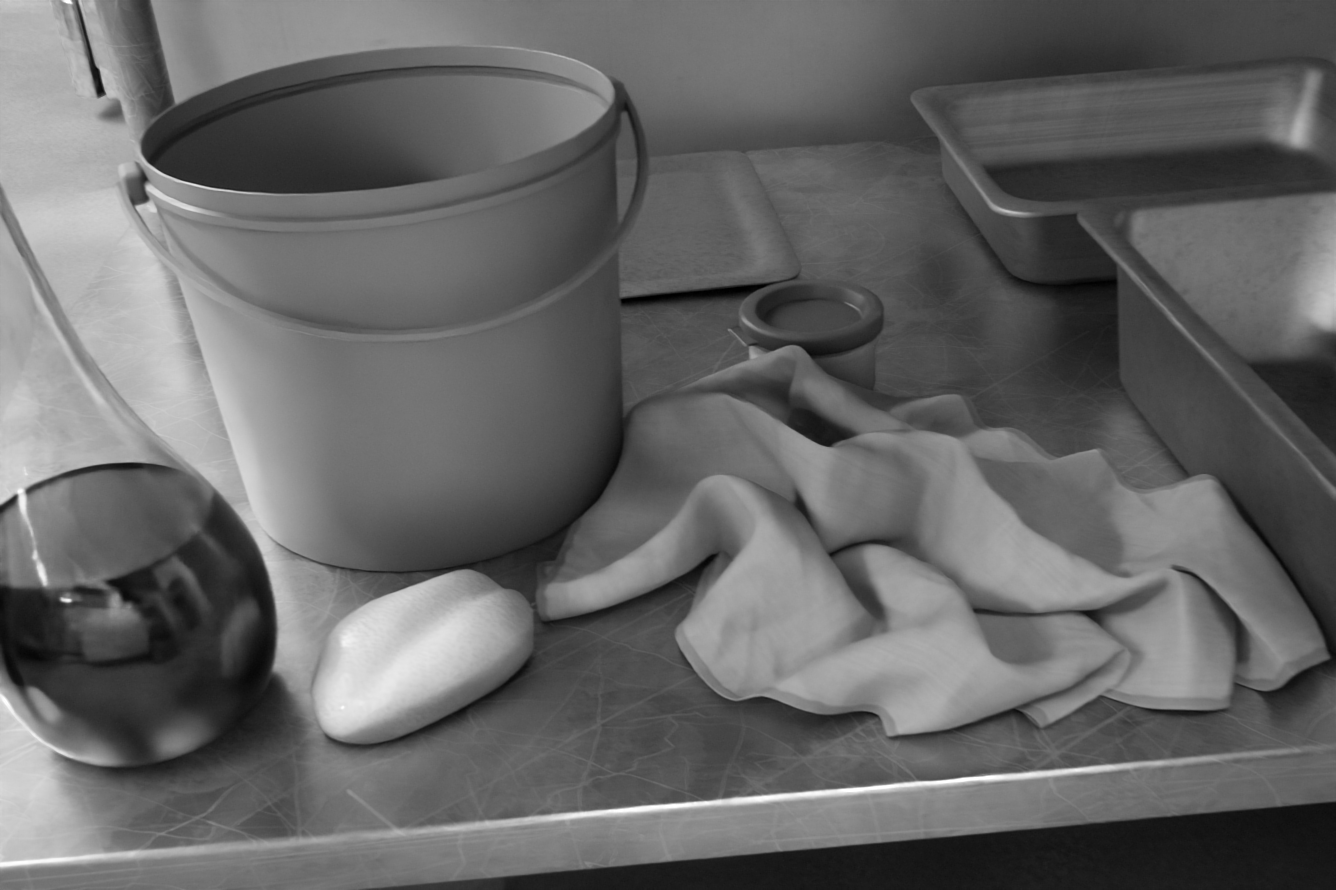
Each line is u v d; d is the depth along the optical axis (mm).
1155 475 742
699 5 1190
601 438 735
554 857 569
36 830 569
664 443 761
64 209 1881
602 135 666
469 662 605
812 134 1251
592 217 672
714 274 977
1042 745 577
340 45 1188
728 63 1216
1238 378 620
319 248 610
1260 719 583
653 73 1216
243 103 763
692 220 1067
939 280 962
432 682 596
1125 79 1109
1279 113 1124
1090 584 613
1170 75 1110
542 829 561
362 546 700
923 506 694
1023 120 1115
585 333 693
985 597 628
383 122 804
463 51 785
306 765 592
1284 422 586
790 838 572
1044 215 887
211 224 622
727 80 1223
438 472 676
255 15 1172
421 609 625
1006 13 1209
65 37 2144
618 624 661
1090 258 925
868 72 1227
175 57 1184
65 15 2121
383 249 611
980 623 632
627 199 1112
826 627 627
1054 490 702
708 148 1252
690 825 565
